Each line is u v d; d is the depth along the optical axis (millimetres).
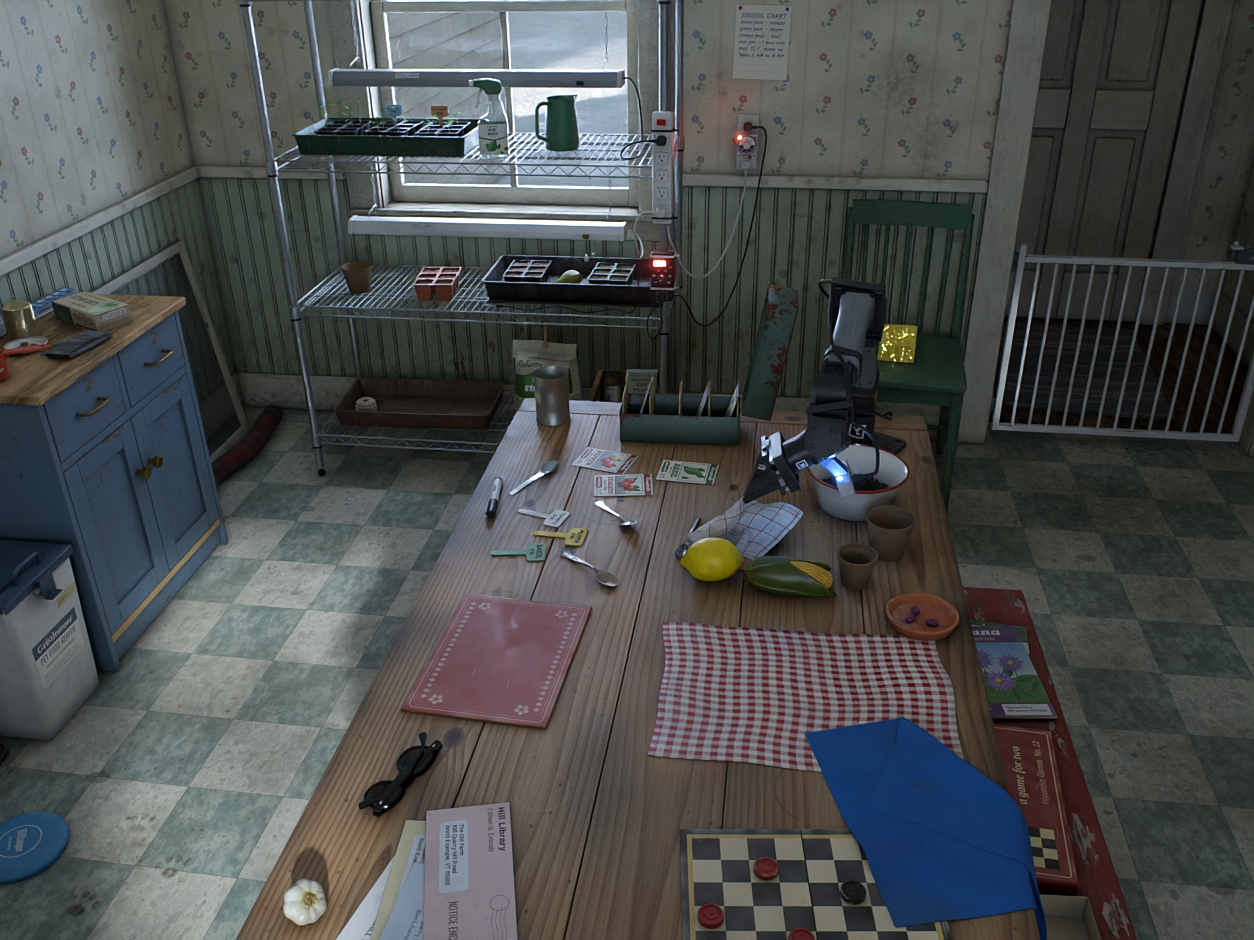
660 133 2988
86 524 2650
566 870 1295
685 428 2254
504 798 1399
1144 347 4648
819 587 1750
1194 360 4516
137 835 2319
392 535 3387
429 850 1312
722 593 1795
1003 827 1335
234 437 3946
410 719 1534
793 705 1544
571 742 1489
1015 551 3254
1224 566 3164
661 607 1763
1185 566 3167
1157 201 4630
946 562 1866
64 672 2609
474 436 3986
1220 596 3032
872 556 1799
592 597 1791
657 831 1346
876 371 2145
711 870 1286
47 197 3056
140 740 2582
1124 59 4395
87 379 2620
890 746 1468
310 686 2751
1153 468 3696
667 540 1942
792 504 2047
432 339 4000
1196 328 4836
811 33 3331
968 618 1724
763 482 1855
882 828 1337
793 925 1216
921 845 1312
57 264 3105
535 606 1762
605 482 2128
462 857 1302
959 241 3558
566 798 1397
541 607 1759
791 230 3621
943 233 3553
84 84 3187
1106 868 1650
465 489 3638
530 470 2181
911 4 3252
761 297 3745
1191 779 2417
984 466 3726
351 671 2802
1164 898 2134
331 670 2807
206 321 3831
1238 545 3262
